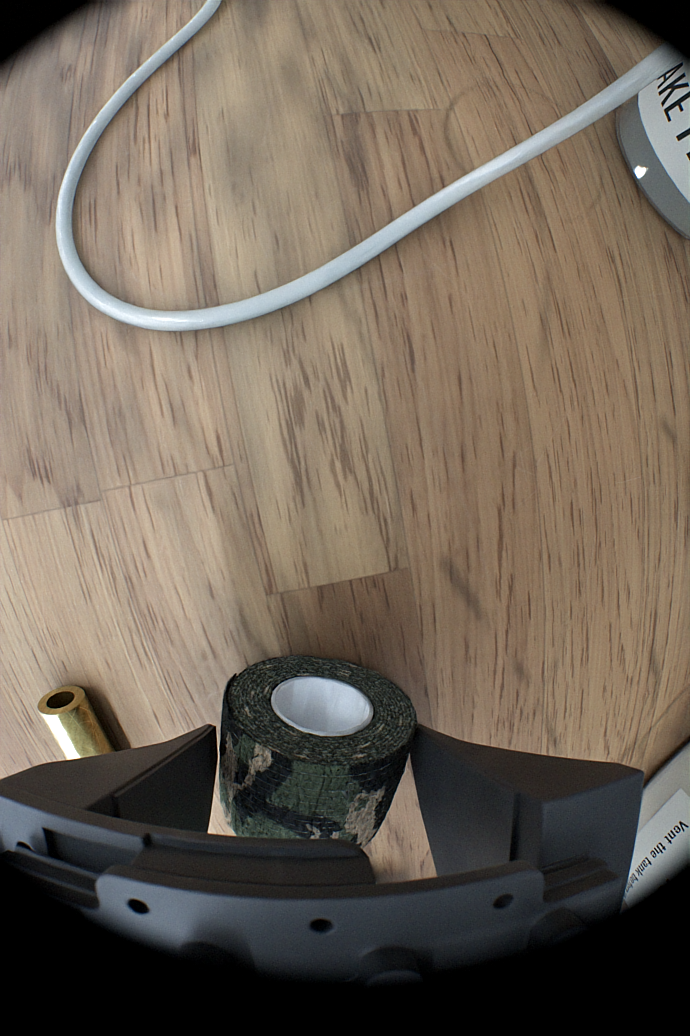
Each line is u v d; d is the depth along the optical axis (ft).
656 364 0.462
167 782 0.244
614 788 0.169
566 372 0.454
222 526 0.448
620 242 0.440
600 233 0.437
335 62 0.389
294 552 0.456
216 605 0.457
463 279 0.434
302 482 0.448
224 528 0.448
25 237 0.389
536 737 0.515
